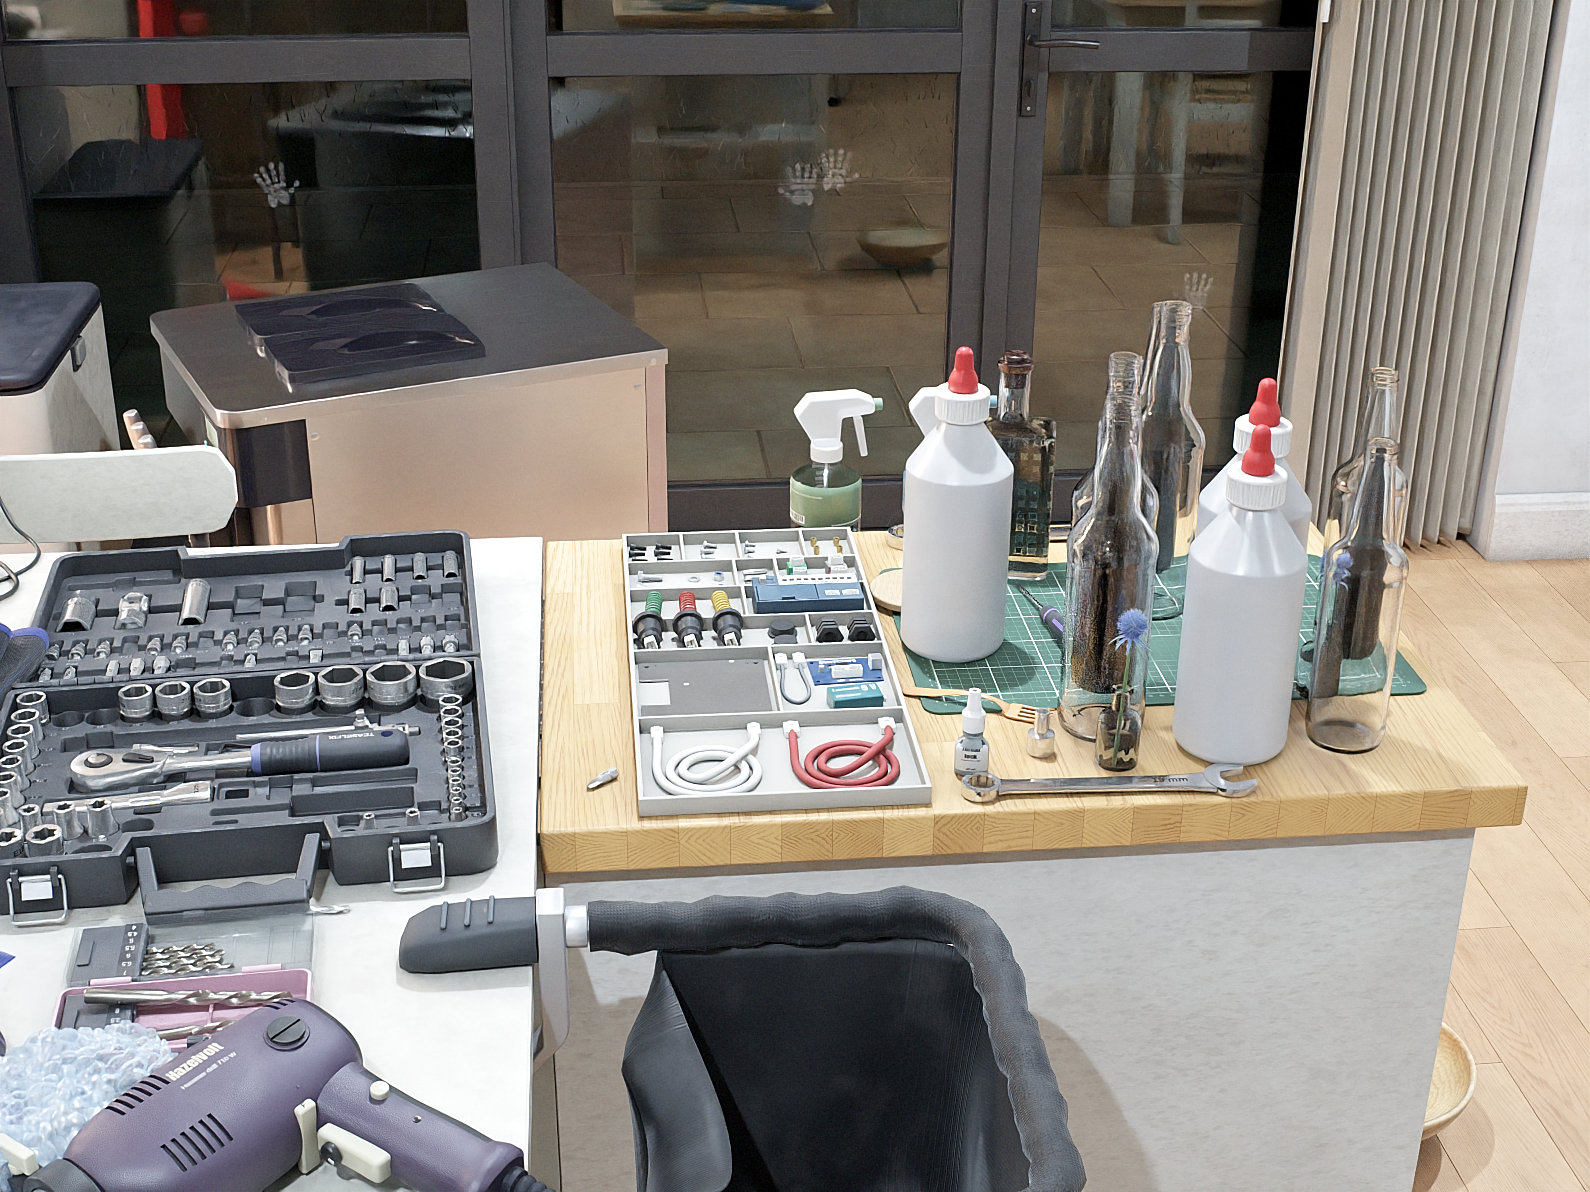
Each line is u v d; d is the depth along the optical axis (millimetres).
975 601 1821
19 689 1685
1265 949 1735
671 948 1435
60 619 1834
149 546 4258
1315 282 4099
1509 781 1675
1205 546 1641
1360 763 1699
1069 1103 1782
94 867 1462
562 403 3172
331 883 1512
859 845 1626
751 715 1734
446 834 1503
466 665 1723
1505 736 3640
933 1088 1487
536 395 3147
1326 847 1698
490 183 4019
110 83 3864
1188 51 4070
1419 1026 1788
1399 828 1674
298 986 1382
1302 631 1918
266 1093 1191
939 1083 1483
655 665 1835
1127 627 1647
